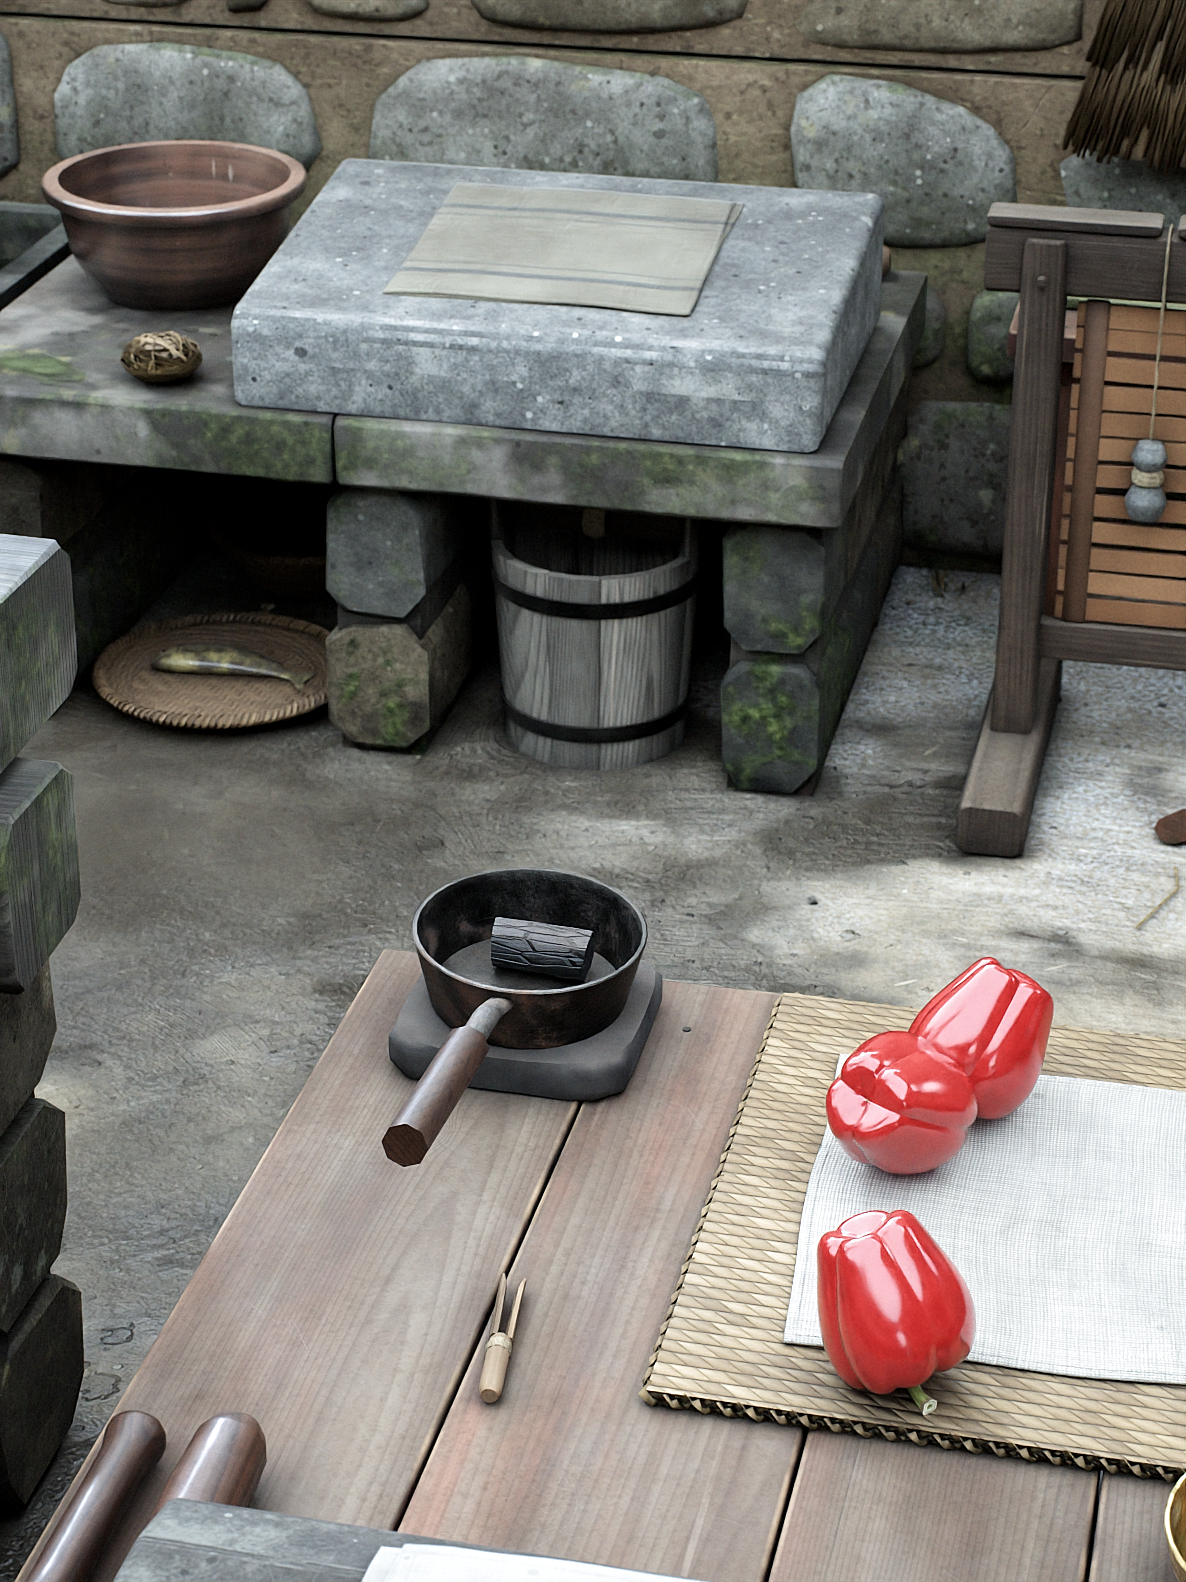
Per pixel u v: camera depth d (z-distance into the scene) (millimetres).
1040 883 3198
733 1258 1880
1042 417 3210
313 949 3073
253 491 3943
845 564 3379
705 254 3317
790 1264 1875
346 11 3784
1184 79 3486
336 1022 2951
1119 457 3242
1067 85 3626
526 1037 2045
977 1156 1975
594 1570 1417
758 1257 1881
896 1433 1742
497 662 3674
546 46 3771
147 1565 1430
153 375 3310
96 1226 2654
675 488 3201
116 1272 2596
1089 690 3611
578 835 3288
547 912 2156
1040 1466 1724
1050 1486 1709
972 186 3686
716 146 3751
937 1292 1727
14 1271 2247
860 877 3208
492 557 3409
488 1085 2059
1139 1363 1785
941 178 3687
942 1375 1780
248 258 3534
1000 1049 1965
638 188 3474
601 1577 1413
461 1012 2050
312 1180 1970
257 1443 1682
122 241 3492
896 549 3808
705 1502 1697
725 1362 1790
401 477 3266
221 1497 1636
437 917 2119
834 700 3422
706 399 3165
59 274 3683
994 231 3147
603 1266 1889
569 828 3302
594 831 3296
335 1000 2987
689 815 3330
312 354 3241
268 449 3286
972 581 3893
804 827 3306
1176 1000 2992
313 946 3079
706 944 3085
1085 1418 1746
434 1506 1693
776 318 3195
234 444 3293
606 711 3389
